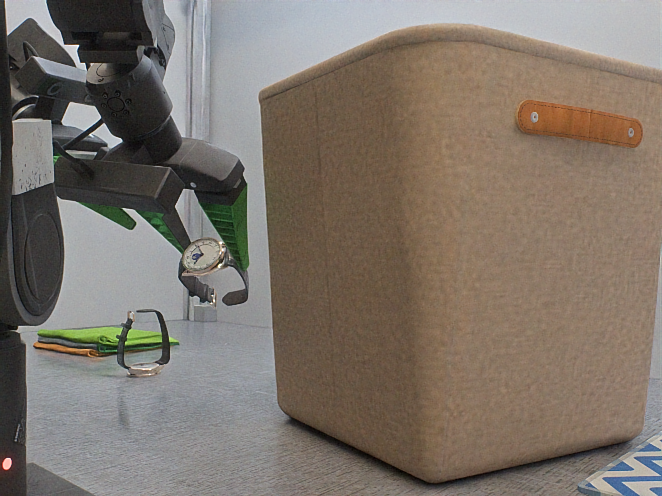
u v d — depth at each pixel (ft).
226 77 5.078
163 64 1.927
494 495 1.587
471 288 1.599
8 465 0.961
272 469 1.757
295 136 2.026
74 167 1.826
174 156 1.972
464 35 1.530
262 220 4.800
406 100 1.577
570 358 1.802
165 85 5.069
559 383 1.788
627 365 1.929
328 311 1.941
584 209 1.772
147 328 4.628
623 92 1.807
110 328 3.976
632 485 1.616
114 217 2.225
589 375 1.848
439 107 1.547
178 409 2.379
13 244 0.903
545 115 1.647
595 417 1.880
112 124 1.851
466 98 1.547
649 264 1.937
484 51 1.552
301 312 2.081
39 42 2.464
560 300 1.761
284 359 2.207
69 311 4.541
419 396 1.610
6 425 0.958
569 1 3.304
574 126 1.691
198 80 5.130
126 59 1.723
